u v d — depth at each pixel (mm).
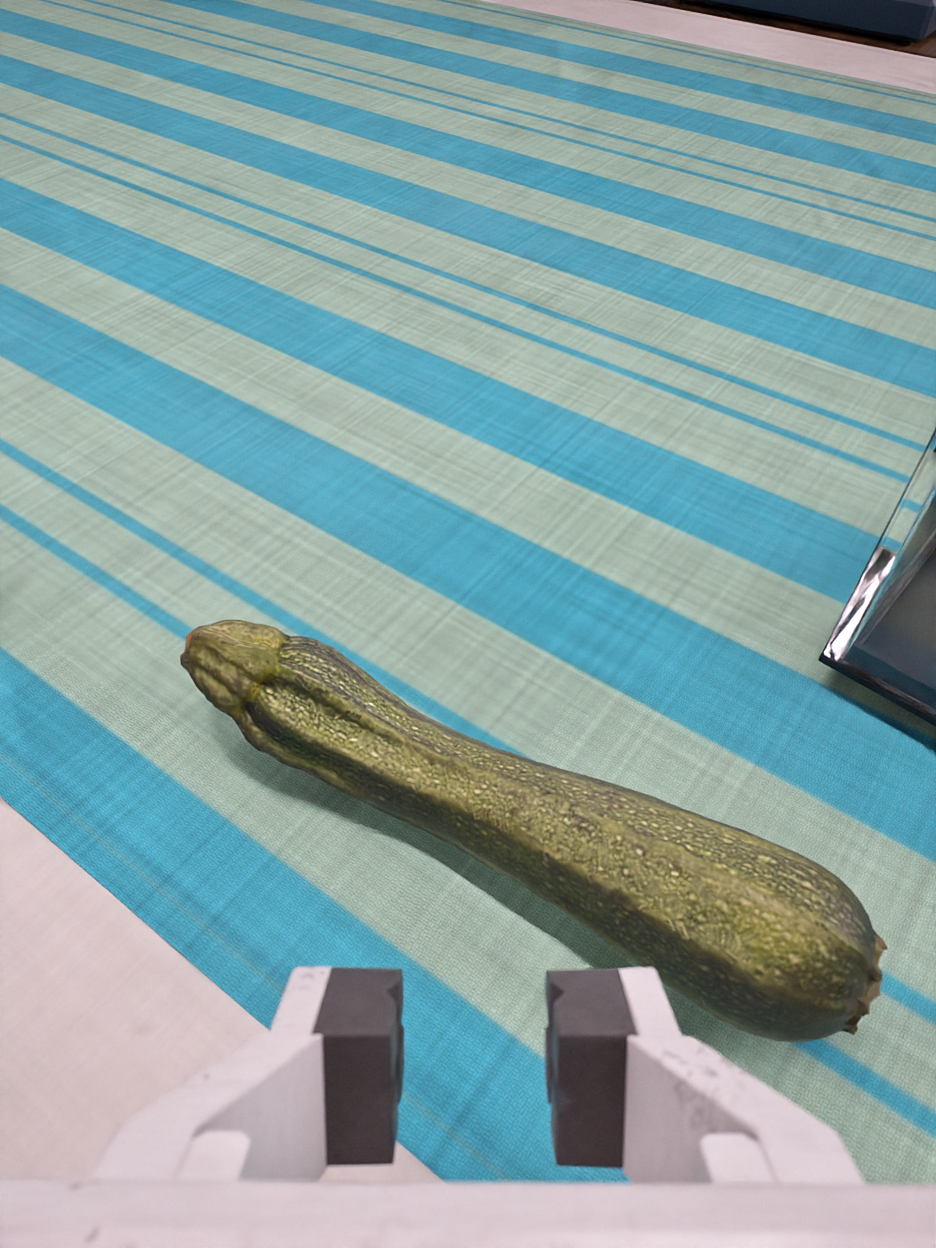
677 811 188
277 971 197
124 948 201
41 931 203
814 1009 163
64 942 202
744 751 237
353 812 223
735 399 348
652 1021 102
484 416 339
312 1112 100
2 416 336
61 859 215
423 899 208
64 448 323
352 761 206
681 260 427
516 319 388
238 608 270
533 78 606
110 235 440
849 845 218
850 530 297
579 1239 62
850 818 223
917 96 589
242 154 511
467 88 591
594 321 387
